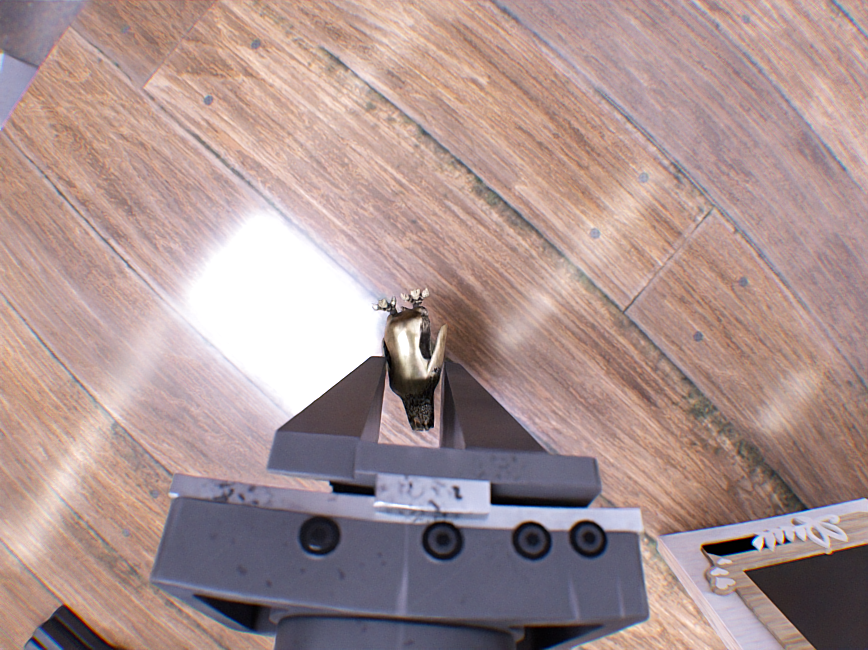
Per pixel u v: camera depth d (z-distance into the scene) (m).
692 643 0.277
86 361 0.275
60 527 0.290
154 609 0.292
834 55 0.234
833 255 0.247
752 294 0.253
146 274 0.268
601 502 0.269
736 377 0.258
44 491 0.287
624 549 0.095
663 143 0.247
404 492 0.097
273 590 0.086
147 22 0.252
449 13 0.245
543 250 0.256
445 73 0.249
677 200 0.250
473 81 0.248
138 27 0.252
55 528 0.290
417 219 0.257
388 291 0.262
